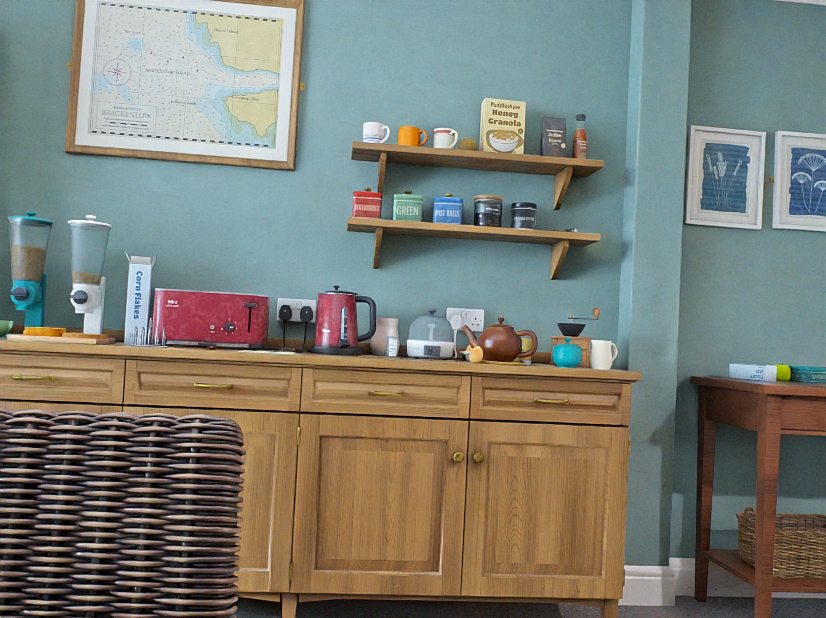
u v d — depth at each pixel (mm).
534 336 2502
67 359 2324
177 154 2869
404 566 2414
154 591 537
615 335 3038
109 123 2854
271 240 2911
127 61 2867
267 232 2910
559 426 2473
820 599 3058
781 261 3118
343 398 2413
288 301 2877
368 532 2402
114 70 2861
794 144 3127
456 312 2941
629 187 3003
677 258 2948
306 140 2936
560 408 2483
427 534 2420
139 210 2864
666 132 2959
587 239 2832
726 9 3127
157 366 2350
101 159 2856
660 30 2969
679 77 2971
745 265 3102
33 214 2610
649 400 2920
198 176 2890
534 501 2459
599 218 3045
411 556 2413
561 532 2464
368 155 2856
